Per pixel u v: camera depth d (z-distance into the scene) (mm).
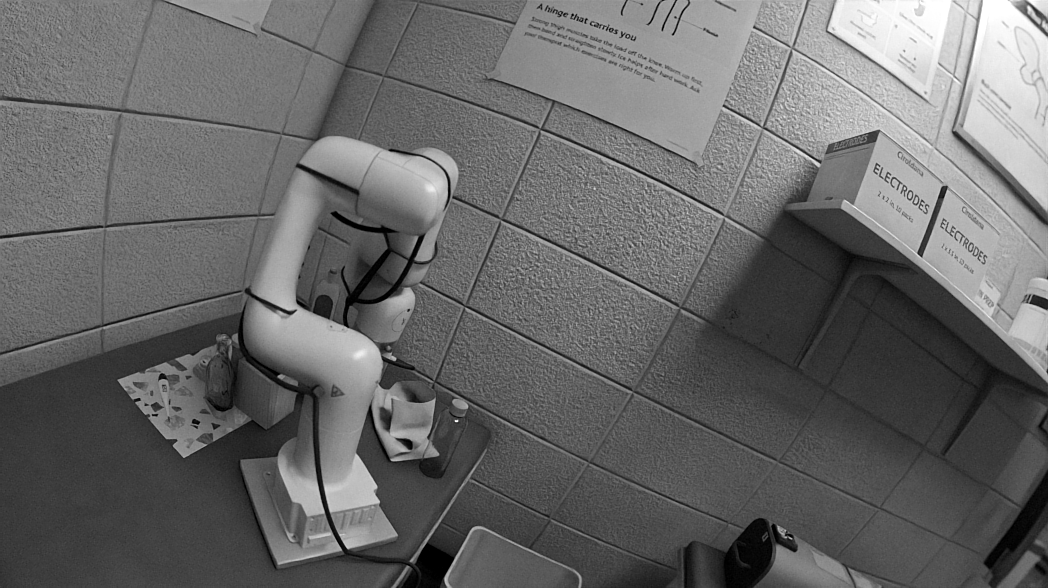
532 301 886
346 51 865
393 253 548
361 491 494
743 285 770
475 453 823
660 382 849
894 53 566
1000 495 624
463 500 1034
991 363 592
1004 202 539
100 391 455
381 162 412
